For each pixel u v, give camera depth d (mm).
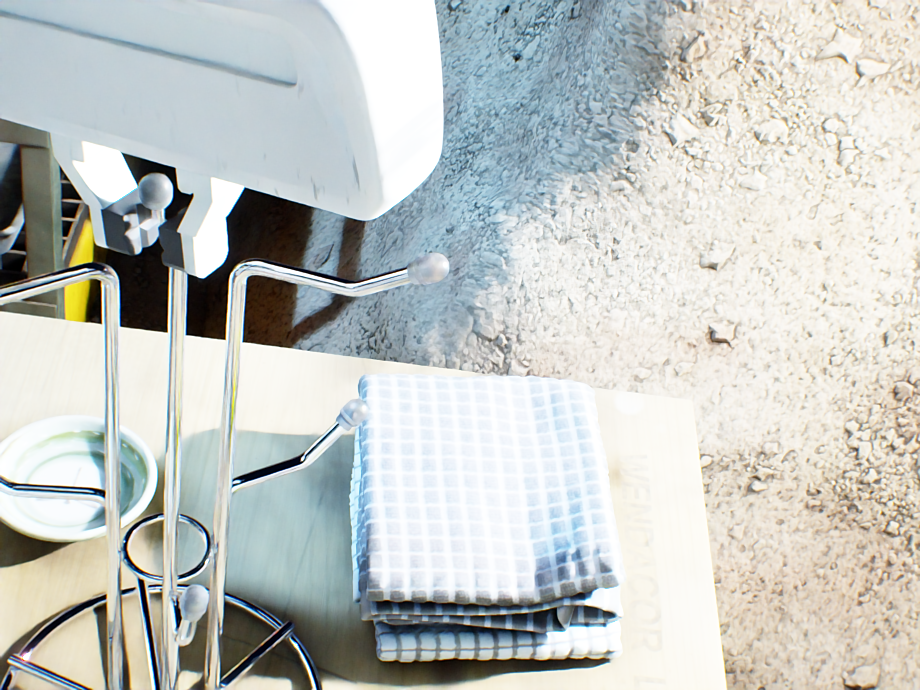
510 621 819
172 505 630
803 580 1581
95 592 835
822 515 1571
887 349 1526
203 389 964
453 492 843
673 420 1009
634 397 1020
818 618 1588
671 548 924
